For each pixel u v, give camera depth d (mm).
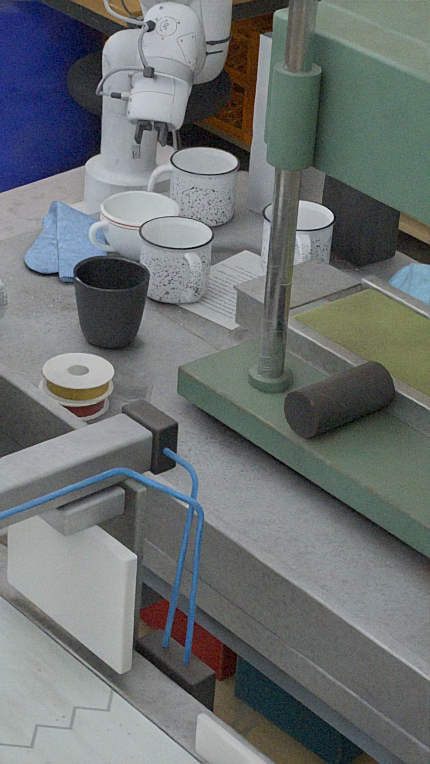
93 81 4005
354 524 1980
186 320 2336
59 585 1732
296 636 1787
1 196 2902
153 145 2796
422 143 1872
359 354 2133
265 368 2098
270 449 2053
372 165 1934
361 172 1949
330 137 1970
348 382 2030
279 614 1797
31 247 2460
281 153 1962
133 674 1716
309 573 1901
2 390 2065
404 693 1689
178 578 1714
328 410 2004
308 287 2266
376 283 2276
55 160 4293
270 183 2571
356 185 1961
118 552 1646
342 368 2122
